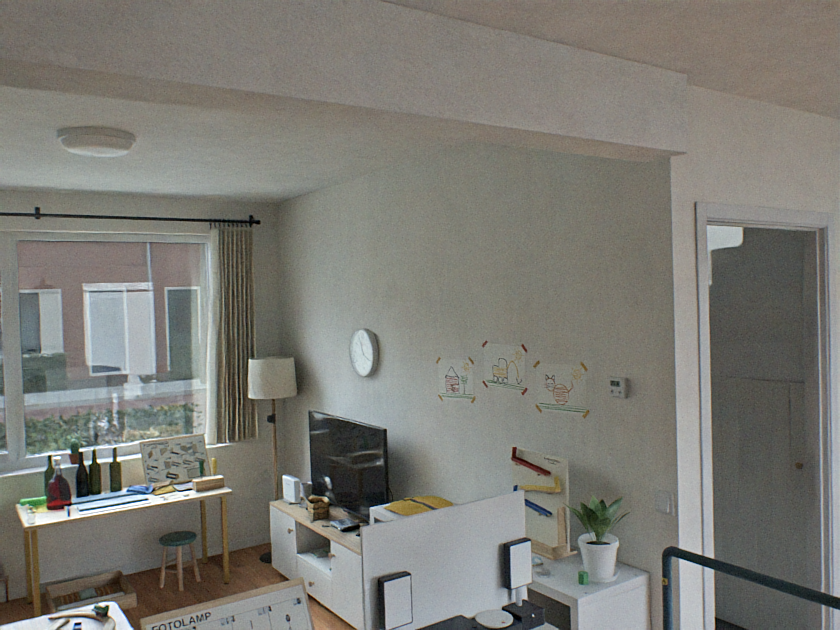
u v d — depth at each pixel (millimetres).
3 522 4553
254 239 5494
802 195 3138
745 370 3841
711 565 1691
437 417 3906
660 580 2728
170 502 4505
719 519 3976
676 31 2132
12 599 4568
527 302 3285
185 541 4667
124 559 4962
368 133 3340
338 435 4469
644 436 2768
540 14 1975
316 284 5066
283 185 4757
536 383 3255
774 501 3708
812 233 3280
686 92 2552
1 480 4548
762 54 2362
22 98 2597
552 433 3182
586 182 2965
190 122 3030
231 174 4288
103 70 1476
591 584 2672
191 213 5226
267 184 4695
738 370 3875
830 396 3257
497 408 3487
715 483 3990
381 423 4398
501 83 2073
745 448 3833
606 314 2903
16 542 4593
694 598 2706
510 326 3387
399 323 4188
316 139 3430
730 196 2835
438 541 2246
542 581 2716
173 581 4818
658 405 2709
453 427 3789
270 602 1956
